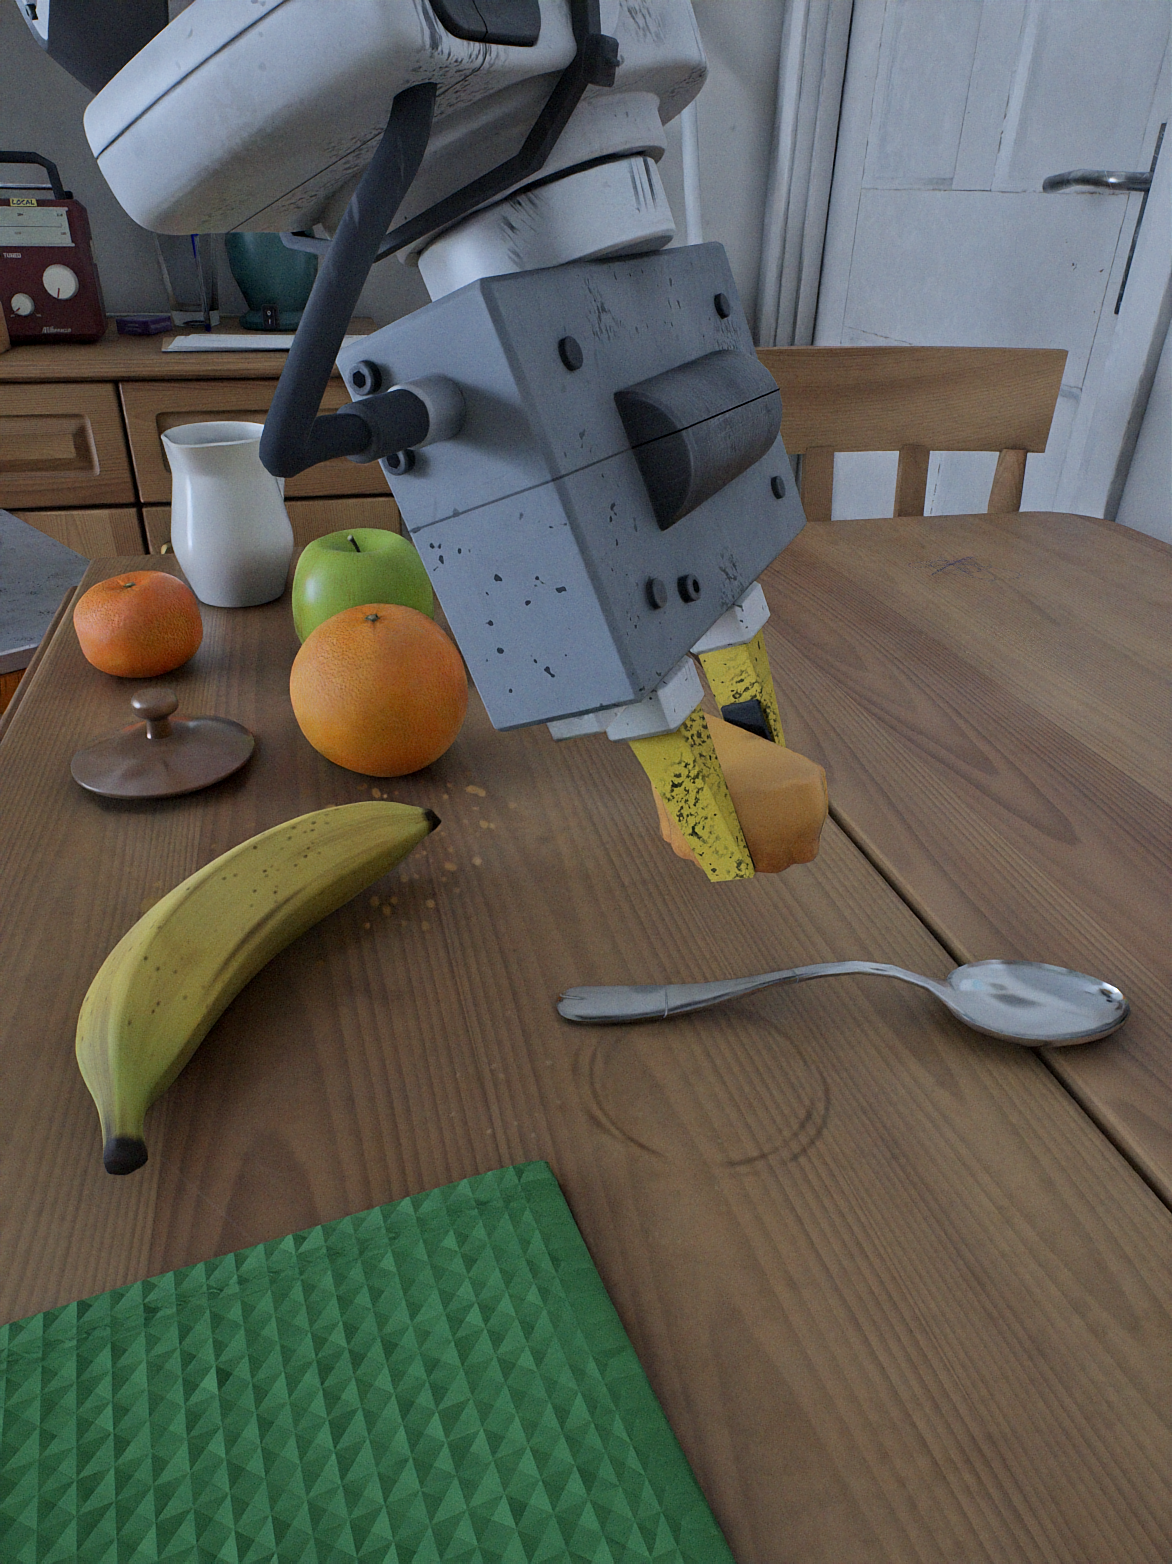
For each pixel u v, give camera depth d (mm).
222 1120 295
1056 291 1172
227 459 596
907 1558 204
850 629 638
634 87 200
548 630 199
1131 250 1054
